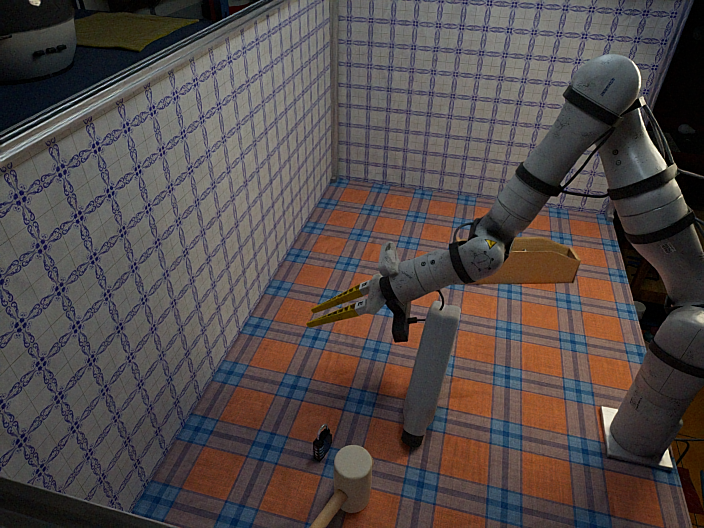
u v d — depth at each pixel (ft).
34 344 2.014
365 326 4.101
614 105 2.408
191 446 3.239
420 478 3.087
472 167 5.534
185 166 2.870
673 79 12.756
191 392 3.391
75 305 2.200
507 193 2.756
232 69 3.217
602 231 5.216
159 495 2.986
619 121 2.489
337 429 3.349
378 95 5.328
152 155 2.557
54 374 2.146
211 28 2.866
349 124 5.601
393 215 5.411
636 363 3.826
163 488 3.020
